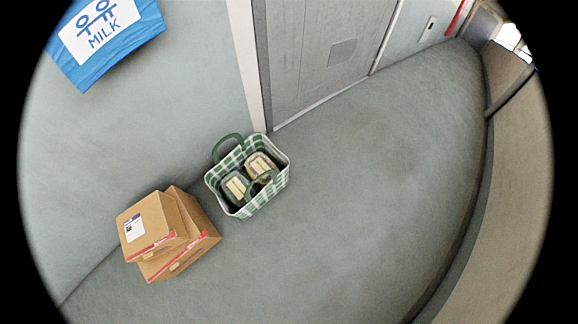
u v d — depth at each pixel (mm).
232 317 553
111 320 398
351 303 584
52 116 124
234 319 549
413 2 599
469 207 736
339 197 783
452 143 939
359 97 1046
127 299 503
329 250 688
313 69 717
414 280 601
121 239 381
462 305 320
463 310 292
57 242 230
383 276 627
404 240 691
